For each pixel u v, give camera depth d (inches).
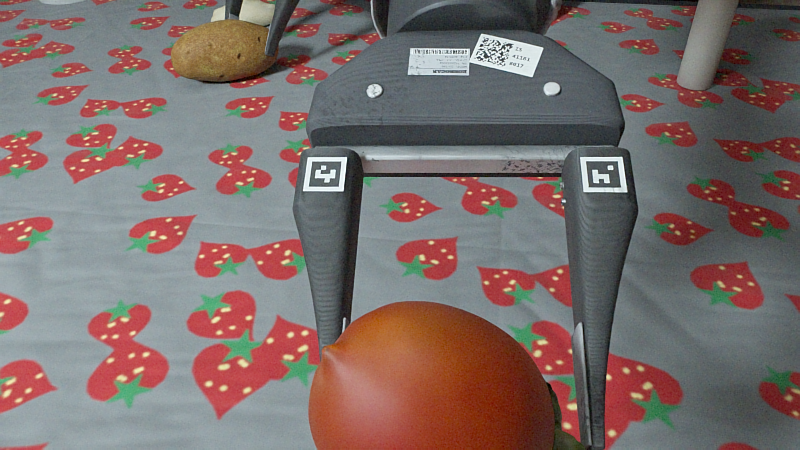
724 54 31.97
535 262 19.82
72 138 25.99
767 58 31.55
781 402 15.69
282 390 16.09
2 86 29.79
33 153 25.10
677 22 35.39
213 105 28.14
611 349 17.06
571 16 36.24
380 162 8.92
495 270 19.54
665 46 32.81
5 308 18.44
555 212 21.82
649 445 14.79
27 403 15.85
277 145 25.43
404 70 8.88
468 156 8.74
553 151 8.67
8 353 17.12
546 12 10.51
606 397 15.85
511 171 8.95
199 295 18.79
